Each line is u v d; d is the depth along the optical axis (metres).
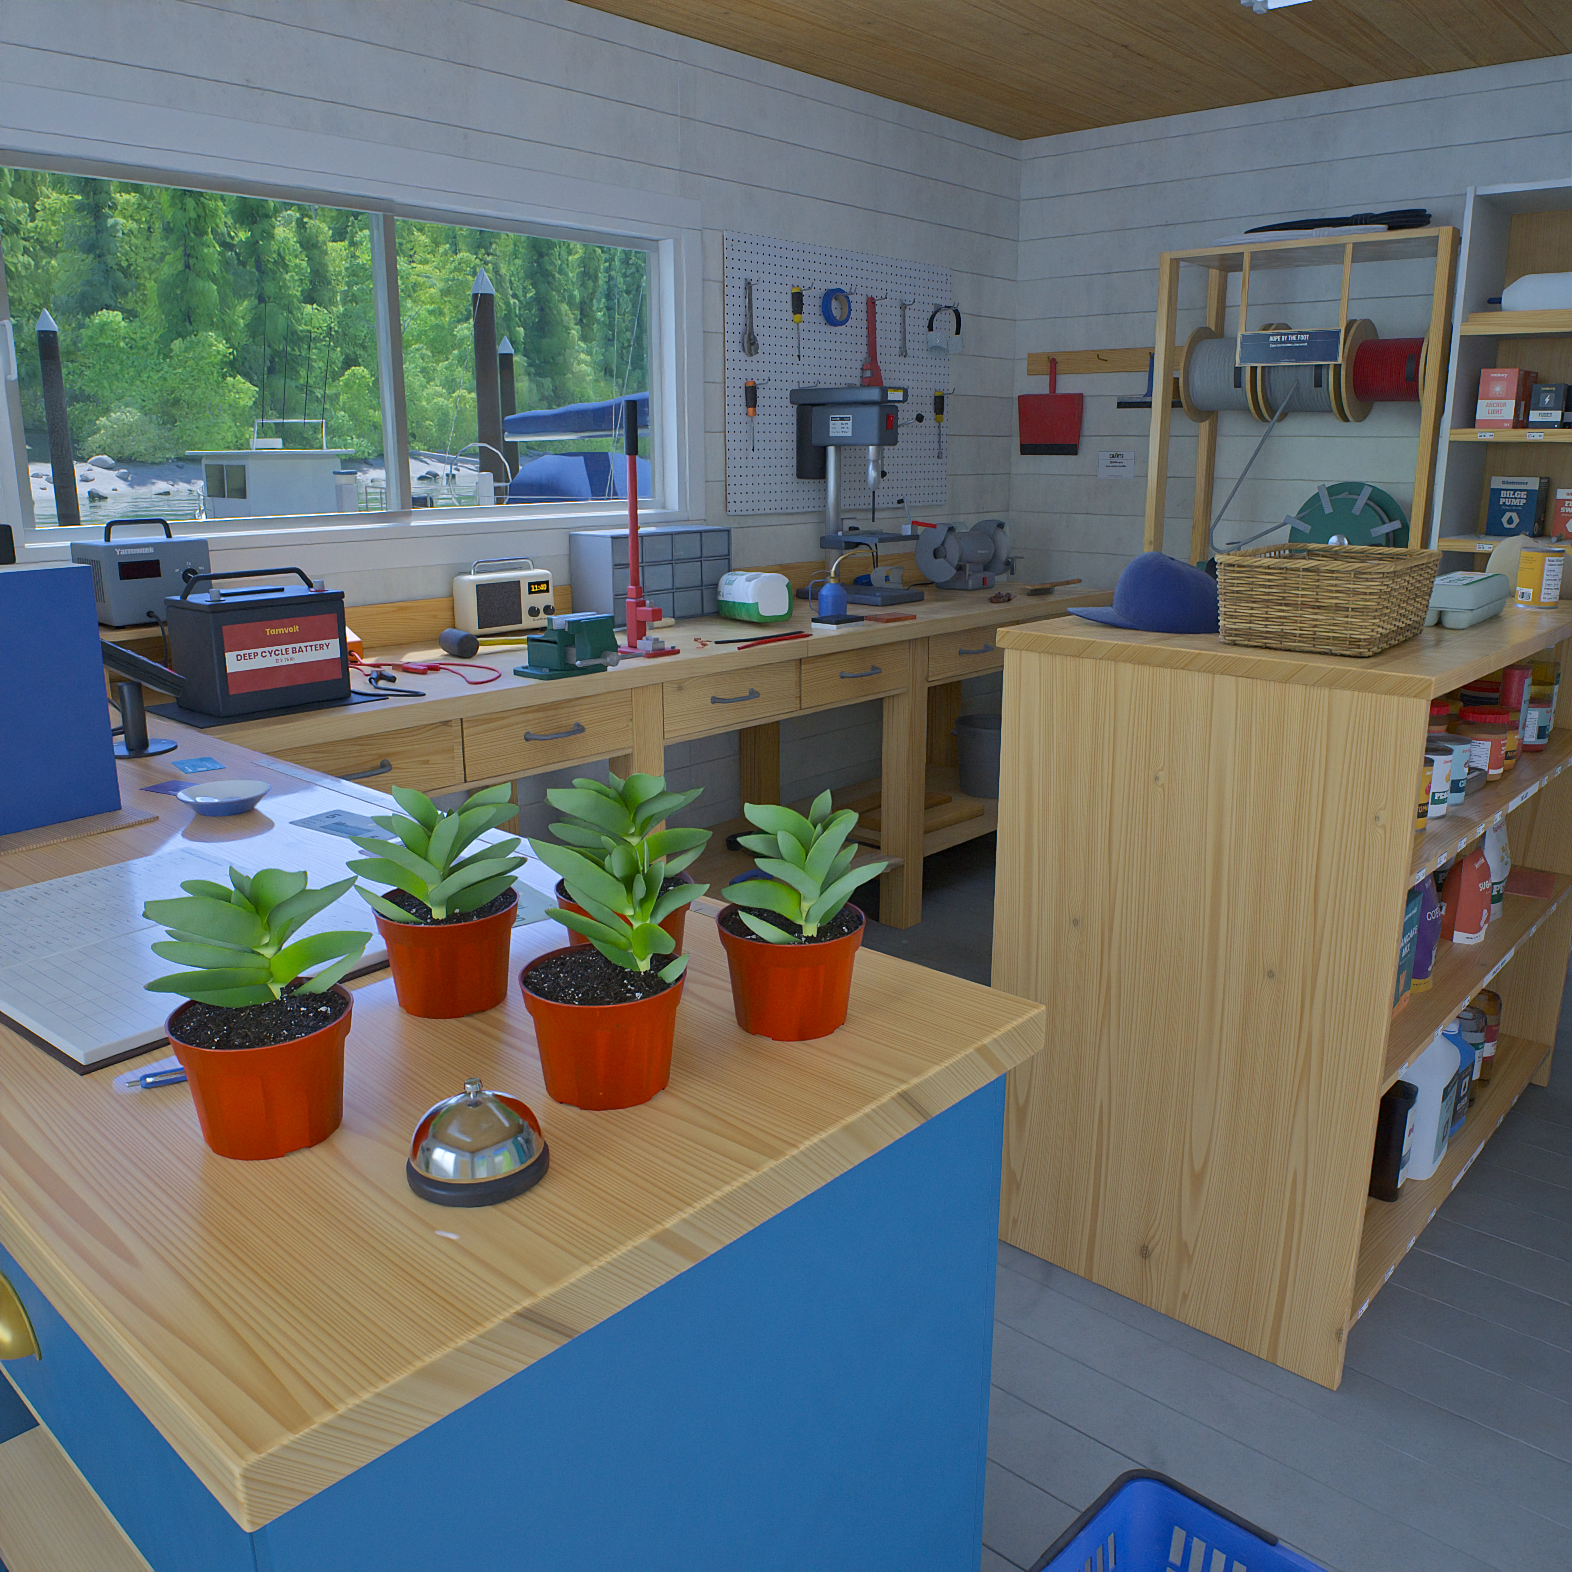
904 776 3.670
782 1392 0.876
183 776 1.745
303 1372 0.615
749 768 4.082
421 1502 0.655
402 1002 1.014
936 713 4.782
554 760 2.724
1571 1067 2.916
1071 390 4.731
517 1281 0.686
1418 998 2.106
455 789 2.558
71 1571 1.071
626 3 3.215
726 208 3.687
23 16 2.330
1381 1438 1.815
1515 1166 2.513
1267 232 3.778
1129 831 1.973
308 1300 0.668
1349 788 1.735
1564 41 3.407
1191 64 3.712
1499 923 2.438
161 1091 0.887
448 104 2.998
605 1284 0.708
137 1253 0.705
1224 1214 1.982
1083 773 2.008
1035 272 4.738
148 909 0.766
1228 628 1.872
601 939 0.900
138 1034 0.944
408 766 2.464
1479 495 3.857
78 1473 0.836
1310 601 1.851
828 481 3.992
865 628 3.384
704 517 3.811
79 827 1.491
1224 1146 1.961
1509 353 3.745
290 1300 0.668
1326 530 3.912
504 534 3.306
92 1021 0.962
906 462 4.450
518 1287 0.681
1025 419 4.797
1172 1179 2.033
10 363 2.447
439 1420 0.656
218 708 2.246
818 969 0.949
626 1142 0.826
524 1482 0.708
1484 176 3.710
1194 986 1.946
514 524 3.324
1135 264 4.477
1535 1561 1.598
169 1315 0.654
